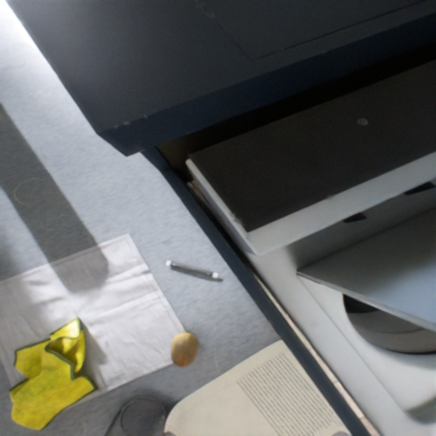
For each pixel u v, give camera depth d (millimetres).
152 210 327
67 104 368
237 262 229
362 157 142
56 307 294
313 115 149
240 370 279
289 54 138
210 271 307
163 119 137
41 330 287
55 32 141
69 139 353
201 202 1259
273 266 300
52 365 259
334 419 265
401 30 151
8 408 269
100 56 137
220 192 136
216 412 268
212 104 143
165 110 129
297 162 141
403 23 144
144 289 300
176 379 277
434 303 105
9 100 369
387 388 281
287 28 143
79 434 263
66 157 346
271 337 288
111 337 286
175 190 246
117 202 329
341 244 307
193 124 158
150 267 308
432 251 166
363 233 311
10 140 352
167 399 272
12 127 357
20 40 398
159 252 313
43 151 348
